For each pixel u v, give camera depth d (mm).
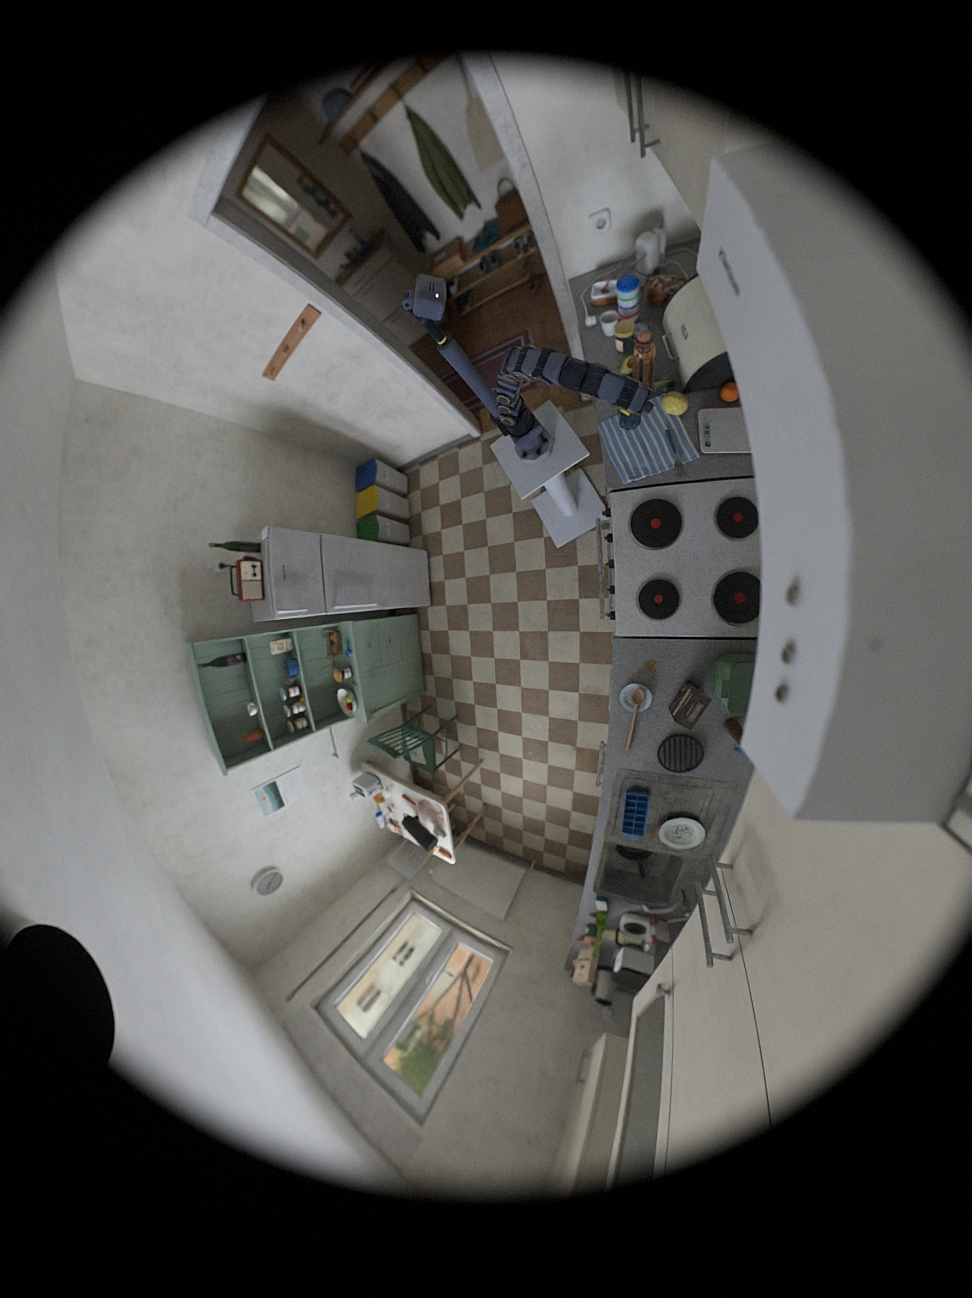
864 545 78
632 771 908
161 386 744
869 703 83
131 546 859
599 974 1036
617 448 773
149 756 912
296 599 1318
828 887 115
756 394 134
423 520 2386
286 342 816
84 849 335
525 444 854
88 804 458
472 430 1865
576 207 393
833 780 94
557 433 893
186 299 437
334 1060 613
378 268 1231
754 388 133
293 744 1759
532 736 2130
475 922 1728
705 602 717
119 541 803
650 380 604
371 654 2045
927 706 60
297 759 1774
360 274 1250
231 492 1321
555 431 895
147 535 926
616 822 968
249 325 669
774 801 244
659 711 838
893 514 65
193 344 631
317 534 1410
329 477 1989
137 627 913
